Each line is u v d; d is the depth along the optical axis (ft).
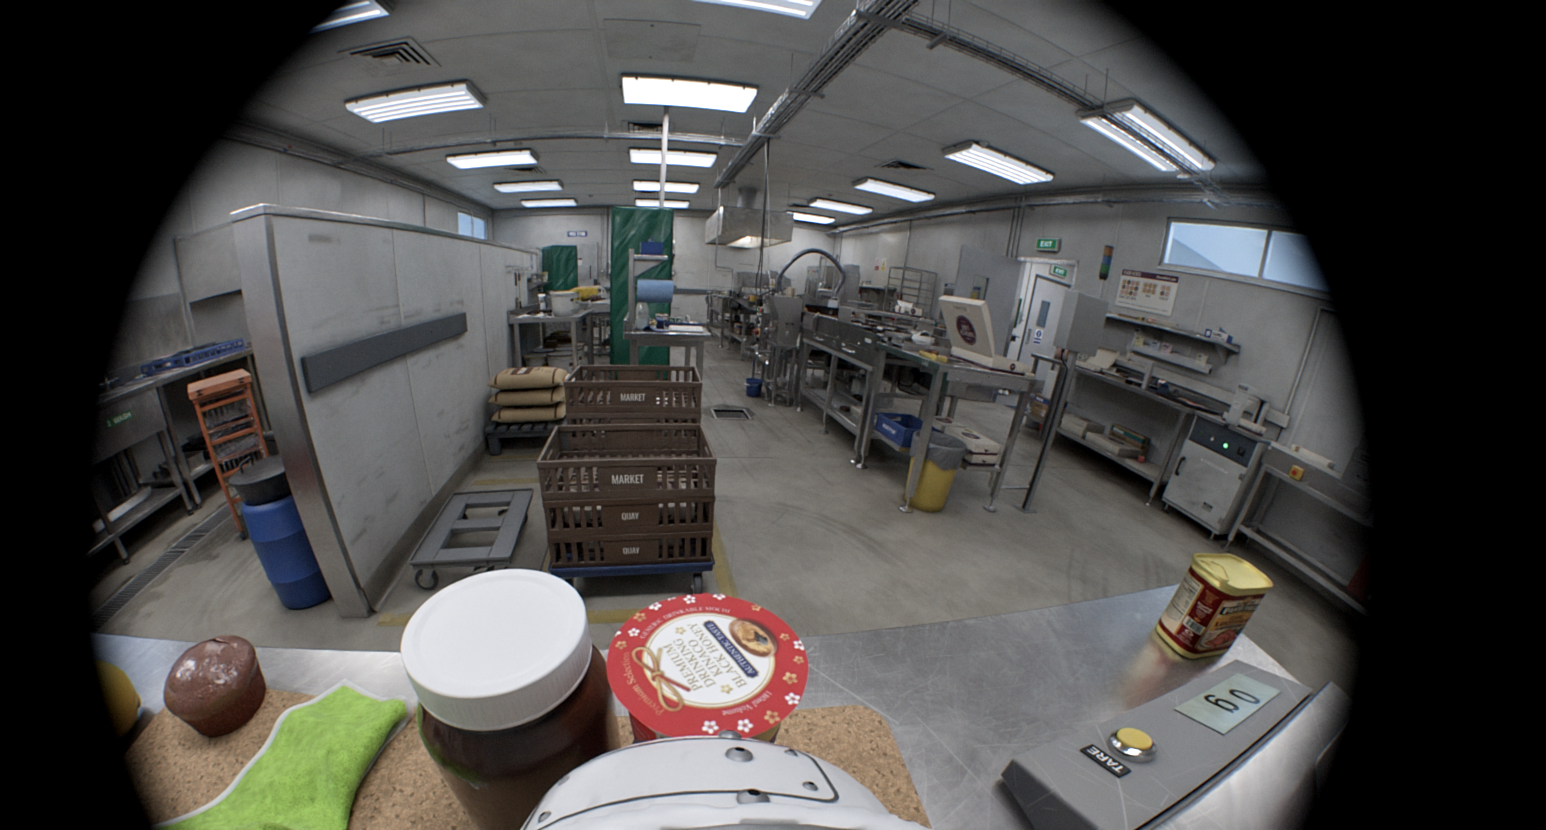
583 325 21.616
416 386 6.279
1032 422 16.205
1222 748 0.591
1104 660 1.034
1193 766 0.572
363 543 4.923
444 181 19.373
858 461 10.706
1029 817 0.648
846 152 15.457
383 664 0.880
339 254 3.900
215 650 0.626
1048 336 22.339
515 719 0.459
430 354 6.679
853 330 10.254
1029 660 1.040
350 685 0.802
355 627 4.750
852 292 15.907
